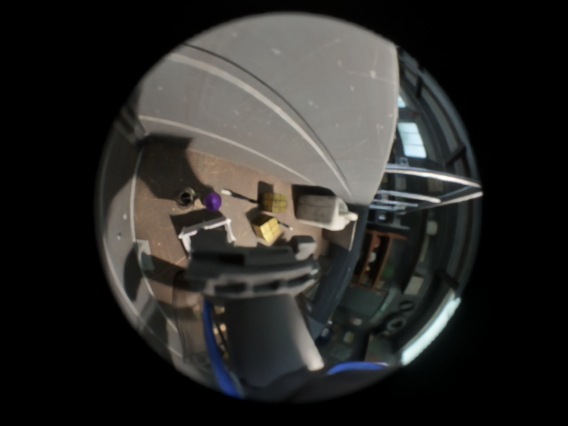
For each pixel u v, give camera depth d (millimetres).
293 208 447
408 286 788
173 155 118
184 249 157
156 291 72
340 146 119
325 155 159
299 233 508
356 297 1667
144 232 81
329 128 91
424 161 873
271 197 287
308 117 81
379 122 55
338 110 62
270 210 290
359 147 106
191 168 158
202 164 175
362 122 65
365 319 1280
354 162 149
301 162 201
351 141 101
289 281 55
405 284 889
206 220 200
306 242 72
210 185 199
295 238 72
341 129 86
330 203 353
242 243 282
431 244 734
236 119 87
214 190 209
